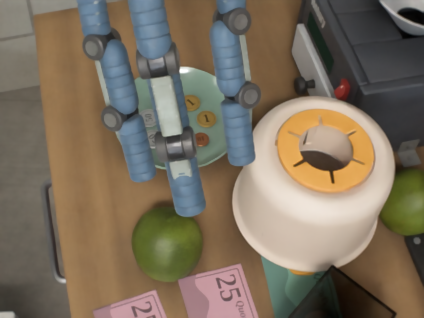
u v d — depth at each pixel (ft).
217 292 2.142
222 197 2.344
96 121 2.502
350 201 1.835
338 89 2.243
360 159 1.912
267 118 1.994
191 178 1.032
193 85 2.582
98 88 2.592
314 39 2.438
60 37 2.738
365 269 2.212
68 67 2.646
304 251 1.996
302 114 1.993
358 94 2.135
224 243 2.244
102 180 2.358
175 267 2.006
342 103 2.033
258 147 1.931
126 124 1.171
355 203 1.838
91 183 2.349
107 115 1.174
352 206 1.836
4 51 5.801
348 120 1.991
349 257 2.091
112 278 2.151
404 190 2.133
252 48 2.751
